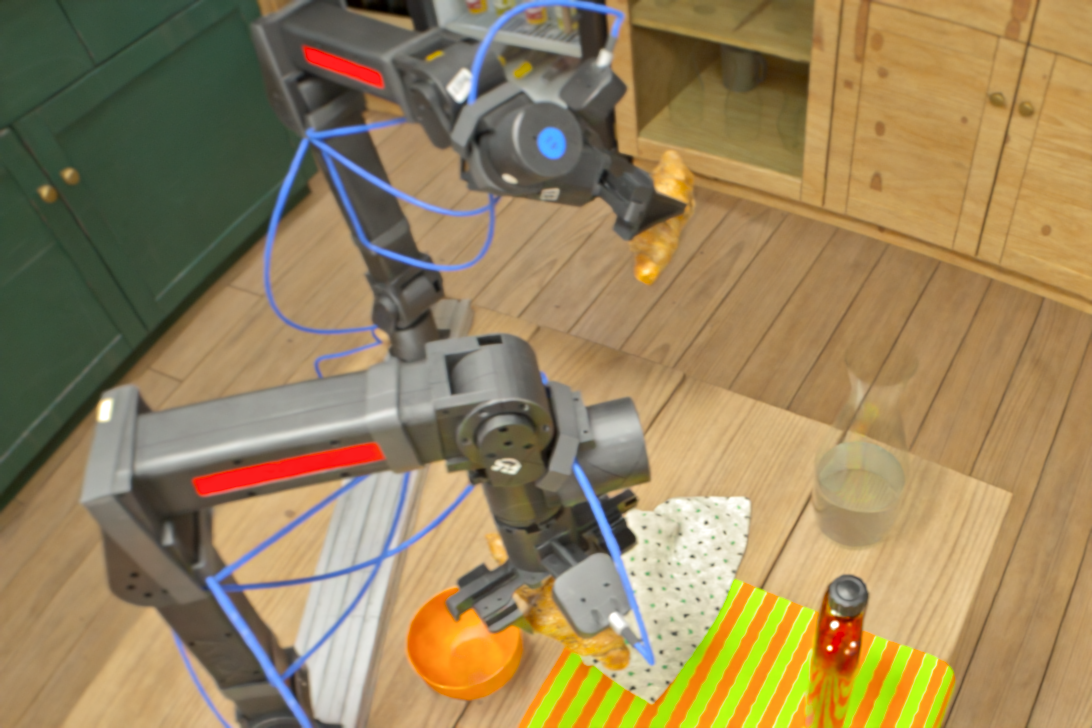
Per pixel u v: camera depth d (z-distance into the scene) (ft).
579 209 7.951
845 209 7.506
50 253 5.623
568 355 3.843
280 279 7.470
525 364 1.854
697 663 3.220
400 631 3.219
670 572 3.328
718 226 7.928
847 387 7.084
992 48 5.801
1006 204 6.842
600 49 6.883
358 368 3.776
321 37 2.300
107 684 3.052
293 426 1.682
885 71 6.295
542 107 2.173
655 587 3.246
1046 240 6.991
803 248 7.813
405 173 8.177
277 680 1.964
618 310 7.359
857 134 6.857
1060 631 6.211
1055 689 6.013
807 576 3.403
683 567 3.368
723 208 8.023
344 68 2.344
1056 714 5.933
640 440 2.055
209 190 6.691
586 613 2.154
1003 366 7.289
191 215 6.636
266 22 2.326
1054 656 6.122
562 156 2.253
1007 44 5.732
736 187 8.016
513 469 1.916
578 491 2.072
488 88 2.243
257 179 7.110
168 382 6.884
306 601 3.253
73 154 5.475
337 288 7.412
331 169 2.742
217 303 7.315
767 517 3.511
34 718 5.497
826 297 7.535
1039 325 7.539
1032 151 6.385
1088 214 6.633
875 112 6.627
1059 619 6.253
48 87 5.123
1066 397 7.179
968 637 6.152
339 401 1.729
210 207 6.780
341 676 3.019
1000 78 5.971
